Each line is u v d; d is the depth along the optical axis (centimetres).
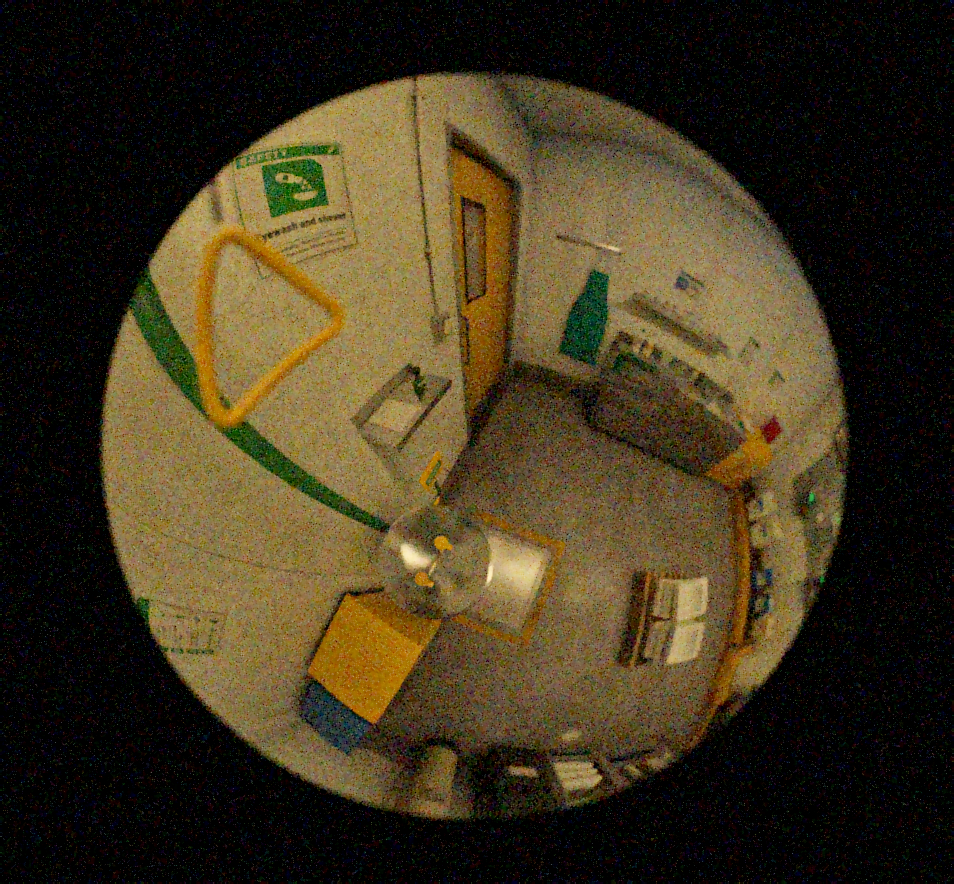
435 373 81.8
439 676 76.8
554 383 230.6
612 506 145.2
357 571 68.9
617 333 144.6
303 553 40.4
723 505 120.6
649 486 151.7
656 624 66.1
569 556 126.0
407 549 51.1
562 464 171.8
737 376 79.9
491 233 75.3
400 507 92.3
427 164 18.5
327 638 44.2
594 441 185.3
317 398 36.6
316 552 45.6
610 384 148.1
